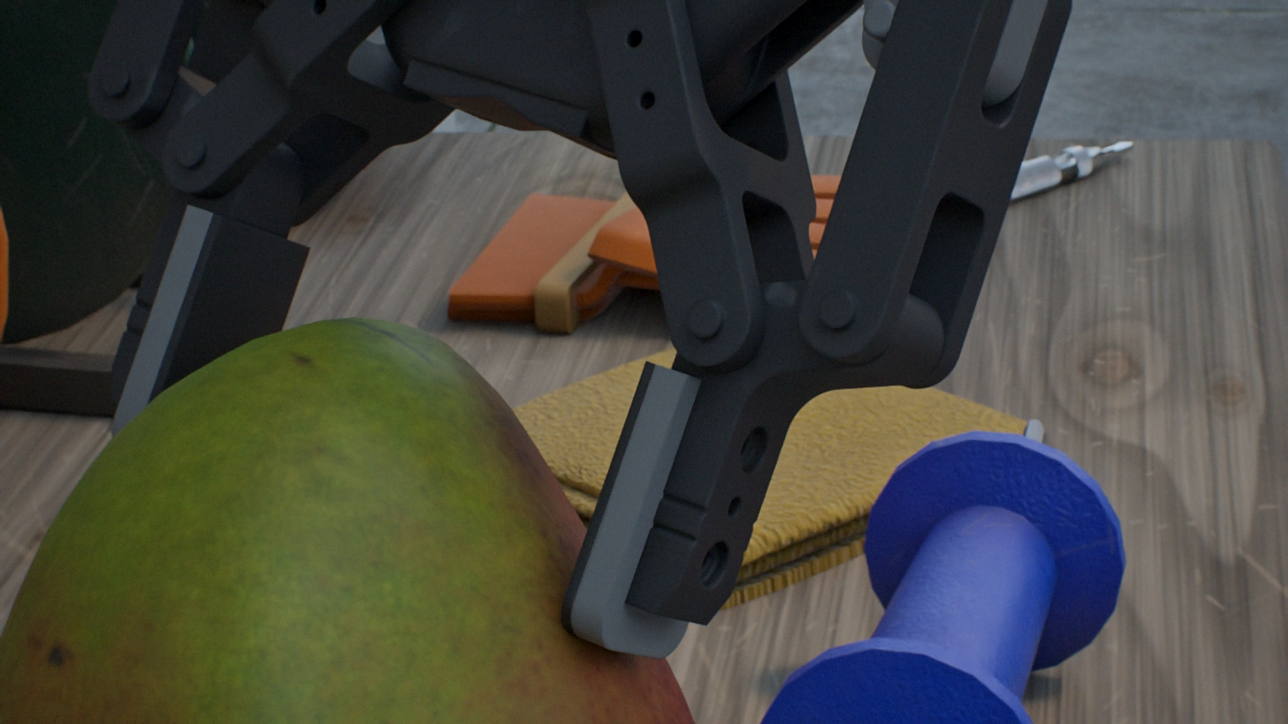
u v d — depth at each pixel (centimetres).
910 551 87.6
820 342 40.5
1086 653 89.9
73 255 108.0
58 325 109.2
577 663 42.0
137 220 106.8
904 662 74.9
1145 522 97.9
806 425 101.0
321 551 40.7
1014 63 41.2
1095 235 122.0
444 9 44.4
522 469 43.5
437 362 43.9
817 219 116.3
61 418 108.5
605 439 100.1
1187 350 110.8
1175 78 431.0
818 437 100.0
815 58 445.4
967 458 86.4
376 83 46.1
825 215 116.4
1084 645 87.7
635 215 114.6
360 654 40.2
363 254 122.7
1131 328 112.9
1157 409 106.1
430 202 128.2
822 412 102.0
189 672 40.1
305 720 39.8
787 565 94.8
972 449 86.4
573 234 119.6
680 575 41.5
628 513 41.5
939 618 79.8
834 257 40.6
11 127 106.8
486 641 41.0
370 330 44.2
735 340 41.1
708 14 42.3
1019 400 107.2
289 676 39.9
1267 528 97.2
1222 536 96.8
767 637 91.5
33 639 41.9
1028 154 131.4
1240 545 96.1
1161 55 441.2
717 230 41.5
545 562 42.4
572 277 114.1
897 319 40.4
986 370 109.7
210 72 48.7
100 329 116.2
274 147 45.9
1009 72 41.2
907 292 40.4
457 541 41.5
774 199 42.9
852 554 96.1
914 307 41.1
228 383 42.6
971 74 40.3
